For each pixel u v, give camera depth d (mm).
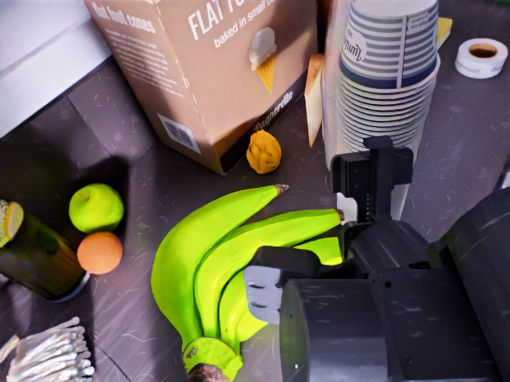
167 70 453
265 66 554
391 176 242
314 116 569
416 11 260
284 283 223
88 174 589
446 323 147
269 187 451
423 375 133
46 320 496
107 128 583
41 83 469
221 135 539
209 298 396
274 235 408
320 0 648
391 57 267
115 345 456
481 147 530
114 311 485
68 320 490
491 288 122
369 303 158
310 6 581
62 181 556
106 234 507
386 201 249
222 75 487
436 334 144
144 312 476
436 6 253
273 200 546
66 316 494
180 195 588
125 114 600
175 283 384
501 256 120
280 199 544
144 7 383
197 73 450
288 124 640
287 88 630
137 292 496
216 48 458
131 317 475
